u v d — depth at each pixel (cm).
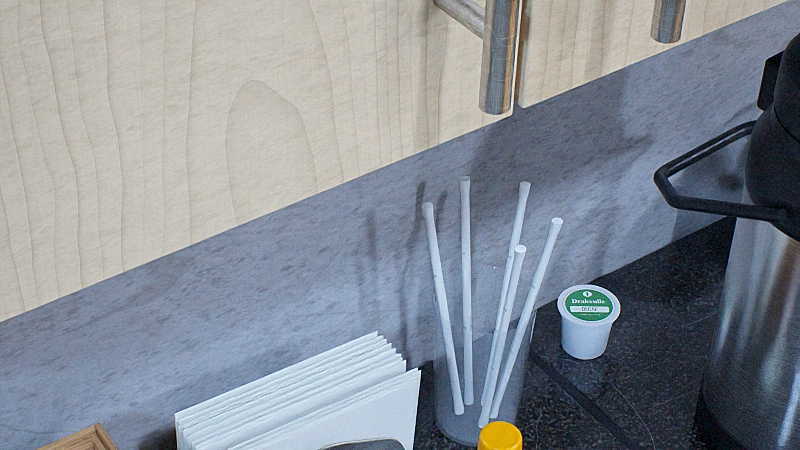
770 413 113.8
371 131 59.5
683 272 138.0
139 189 54.1
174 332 109.0
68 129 50.9
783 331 109.1
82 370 105.6
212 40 52.5
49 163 51.1
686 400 125.7
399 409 109.4
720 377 117.2
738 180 142.8
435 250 113.3
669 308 134.2
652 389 126.6
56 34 48.6
